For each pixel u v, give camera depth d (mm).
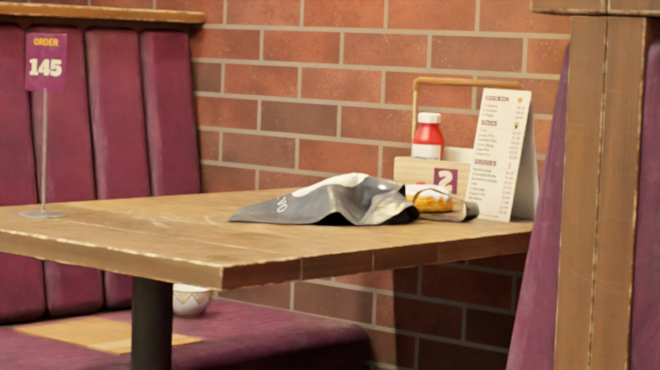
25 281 3181
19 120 3197
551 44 2995
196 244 2139
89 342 2946
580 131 1507
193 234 2248
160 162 3481
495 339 3107
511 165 2572
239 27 3512
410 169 2916
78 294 3281
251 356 3015
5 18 3208
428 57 3182
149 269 2032
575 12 1501
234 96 3531
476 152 2636
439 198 2652
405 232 2367
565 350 1528
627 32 1469
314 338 3159
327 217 2534
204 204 2665
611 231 1490
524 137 2595
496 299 3102
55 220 2356
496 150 2602
